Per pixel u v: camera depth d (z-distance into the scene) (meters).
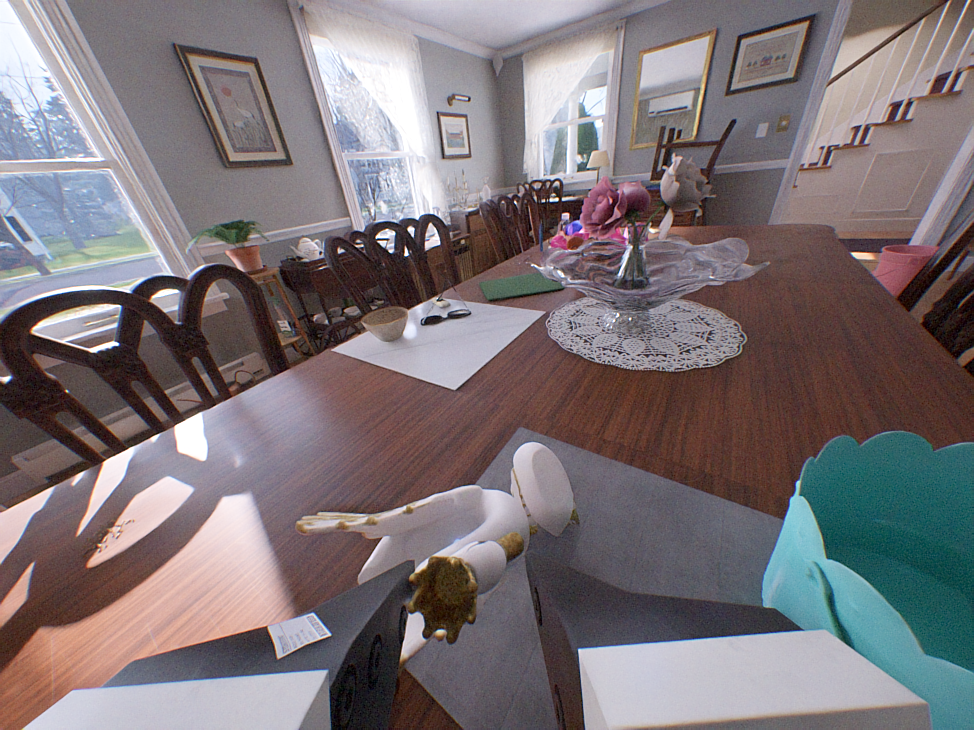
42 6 1.352
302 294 2.486
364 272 2.307
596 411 0.468
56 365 1.585
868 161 3.646
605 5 2.883
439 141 3.297
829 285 0.760
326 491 0.397
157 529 0.376
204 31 1.765
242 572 0.320
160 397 0.602
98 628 0.291
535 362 0.607
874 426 0.389
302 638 0.057
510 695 0.222
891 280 2.317
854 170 3.731
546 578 0.079
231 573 0.321
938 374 0.455
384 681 0.069
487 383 0.563
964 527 0.229
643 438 0.414
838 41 2.421
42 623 0.300
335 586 0.299
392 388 0.584
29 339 0.497
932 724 0.145
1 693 0.257
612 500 0.341
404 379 0.606
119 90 1.570
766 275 0.862
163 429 0.602
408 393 0.564
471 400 0.526
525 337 0.702
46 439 1.607
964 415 0.388
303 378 0.654
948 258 0.891
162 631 0.283
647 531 0.309
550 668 0.072
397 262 1.056
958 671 0.130
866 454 0.234
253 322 0.715
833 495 0.253
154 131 1.691
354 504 0.376
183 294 0.638
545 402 0.500
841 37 2.403
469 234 3.226
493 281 1.072
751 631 0.051
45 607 0.312
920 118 3.335
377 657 0.065
